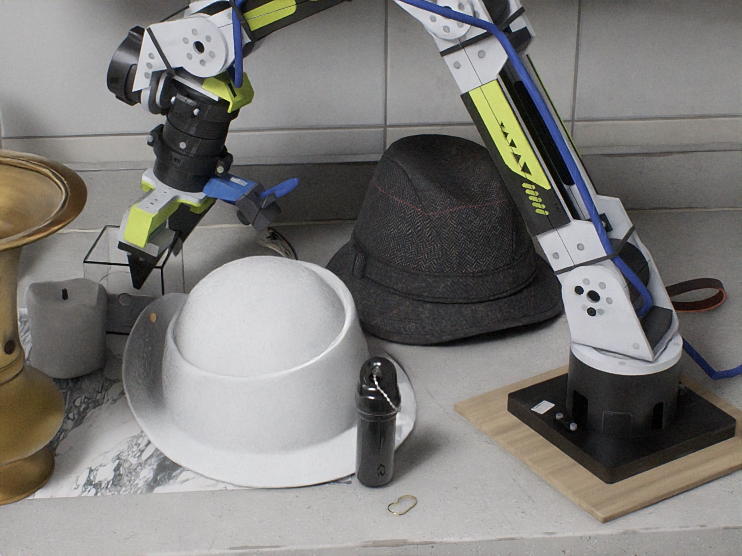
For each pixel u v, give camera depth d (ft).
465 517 4.899
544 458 5.102
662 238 6.383
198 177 5.533
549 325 5.830
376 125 6.395
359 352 5.216
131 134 6.328
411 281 5.718
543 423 5.179
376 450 4.937
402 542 4.804
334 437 5.164
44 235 4.522
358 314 5.815
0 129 6.276
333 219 6.473
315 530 4.842
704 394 5.410
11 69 6.182
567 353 5.674
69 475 5.060
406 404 5.365
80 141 6.323
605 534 4.849
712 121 6.504
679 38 6.349
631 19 6.301
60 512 4.907
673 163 6.493
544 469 5.054
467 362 5.621
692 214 6.554
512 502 4.962
